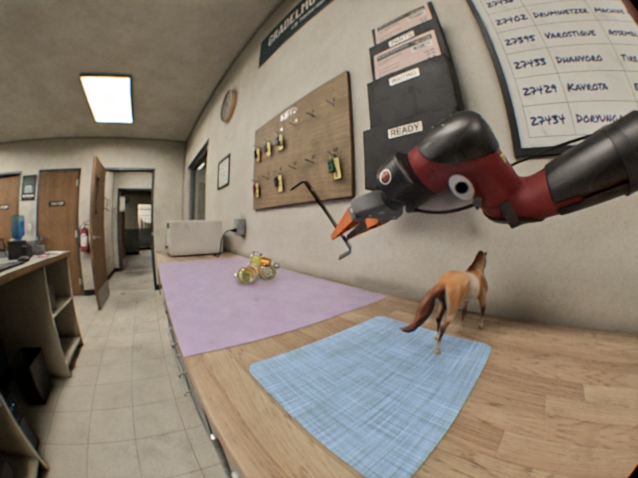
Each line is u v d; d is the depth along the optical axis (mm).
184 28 1189
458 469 106
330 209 841
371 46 630
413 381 248
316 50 855
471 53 388
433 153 278
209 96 2355
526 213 246
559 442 76
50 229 2261
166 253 1567
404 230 612
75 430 550
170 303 529
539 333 285
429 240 554
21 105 1013
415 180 311
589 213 241
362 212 398
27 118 1294
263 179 1208
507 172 246
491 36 328
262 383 257
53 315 951
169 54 1454
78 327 1391
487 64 365
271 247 1195
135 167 3207
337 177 762
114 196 4572
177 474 589
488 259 433
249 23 1286
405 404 207
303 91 941
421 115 440
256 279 846
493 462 98
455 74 428
